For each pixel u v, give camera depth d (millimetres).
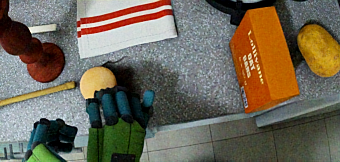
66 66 533
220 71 530
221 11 556
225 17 556
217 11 559
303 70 531
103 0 563
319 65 478
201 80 526
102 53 537
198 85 524
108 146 364
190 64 534
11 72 531
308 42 487
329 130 1382
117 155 365
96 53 535
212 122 1283
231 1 531
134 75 529
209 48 541
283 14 559
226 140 1378
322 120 1396
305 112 848
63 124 335
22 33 393
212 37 546
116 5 560
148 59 536
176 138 1382
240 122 1399
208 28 551
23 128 504
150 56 537
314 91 521
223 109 514
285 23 554
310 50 485
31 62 457
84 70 531
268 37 397
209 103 516
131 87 523
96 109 380
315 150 1359
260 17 405
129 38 542
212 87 523
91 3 561
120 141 369
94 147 360
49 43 535
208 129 1392
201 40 545
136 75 529
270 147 1367
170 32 535
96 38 543
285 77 383
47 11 561
